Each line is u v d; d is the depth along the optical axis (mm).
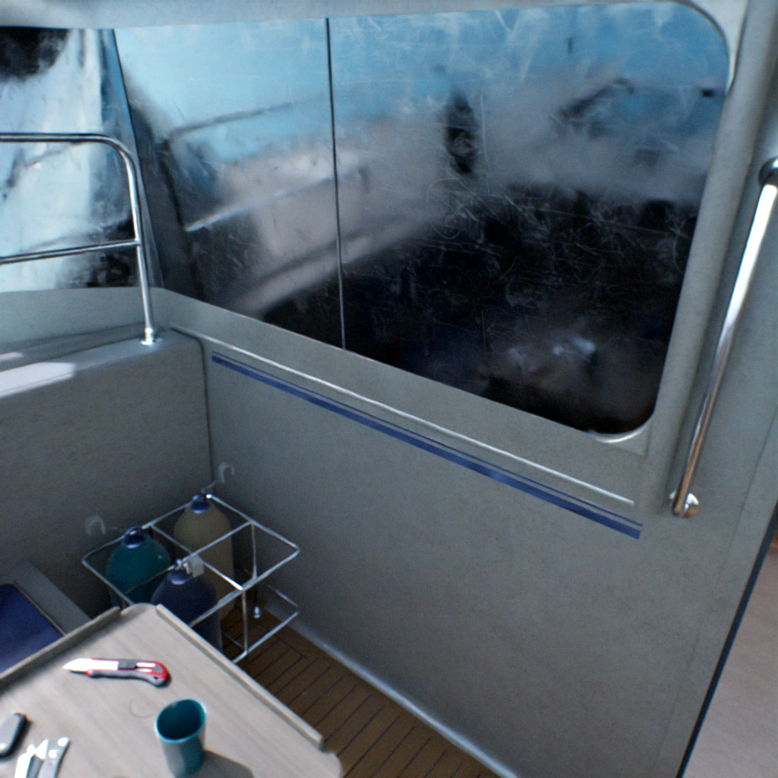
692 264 980
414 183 1261
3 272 1836
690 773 1745
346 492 1796
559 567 1409
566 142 1042
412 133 1219
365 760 1725
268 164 1500
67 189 1845
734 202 919
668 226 994
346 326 1552
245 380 1937
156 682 1100
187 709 984
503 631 1576
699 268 973
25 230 1838
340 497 1820
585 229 1079
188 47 1514
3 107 1751
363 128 1287
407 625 1805
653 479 1168
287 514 2014
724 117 881
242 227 1653
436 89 1151
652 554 1257
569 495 1335
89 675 1110
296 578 2094
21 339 1903
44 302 1907
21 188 1805
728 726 1889
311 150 1398
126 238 1951
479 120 1122
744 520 1118
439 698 1815
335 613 2014
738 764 1777
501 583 1532
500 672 1627
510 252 1187
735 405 1075
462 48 1090
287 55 1335
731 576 1164
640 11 903
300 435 1849
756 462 1082
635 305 1077
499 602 1555
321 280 1543
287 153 1447
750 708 1952
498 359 1303
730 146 884
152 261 1982
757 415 1059
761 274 993
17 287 1863
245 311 1792
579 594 1397
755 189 964
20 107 1760
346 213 1406
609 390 1171
